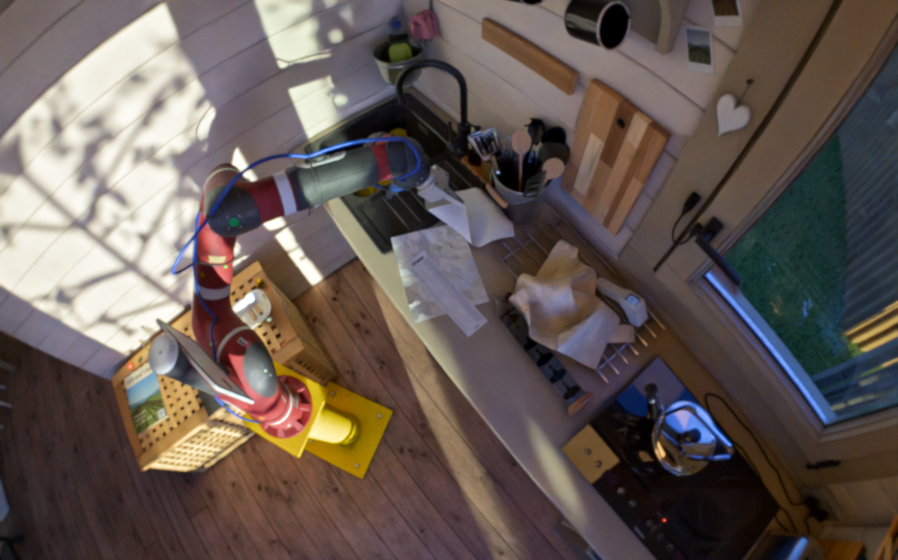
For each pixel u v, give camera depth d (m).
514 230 1.216
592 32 0.589
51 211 0.784
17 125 0.533
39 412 1.721
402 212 1.242
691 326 0.975
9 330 0.833
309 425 1.162
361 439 1.794
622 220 0.971
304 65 1.138
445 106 1.420
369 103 1.459
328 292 2.120
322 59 1.165
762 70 0.450
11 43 0.376
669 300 1.001
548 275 1.125
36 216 0.744
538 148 1.032
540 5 0.759
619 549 0.841
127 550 1.444
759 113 0.502
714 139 0.614
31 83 0.501
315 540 1.593
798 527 0.811
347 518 1.647
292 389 1.161
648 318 1.098
